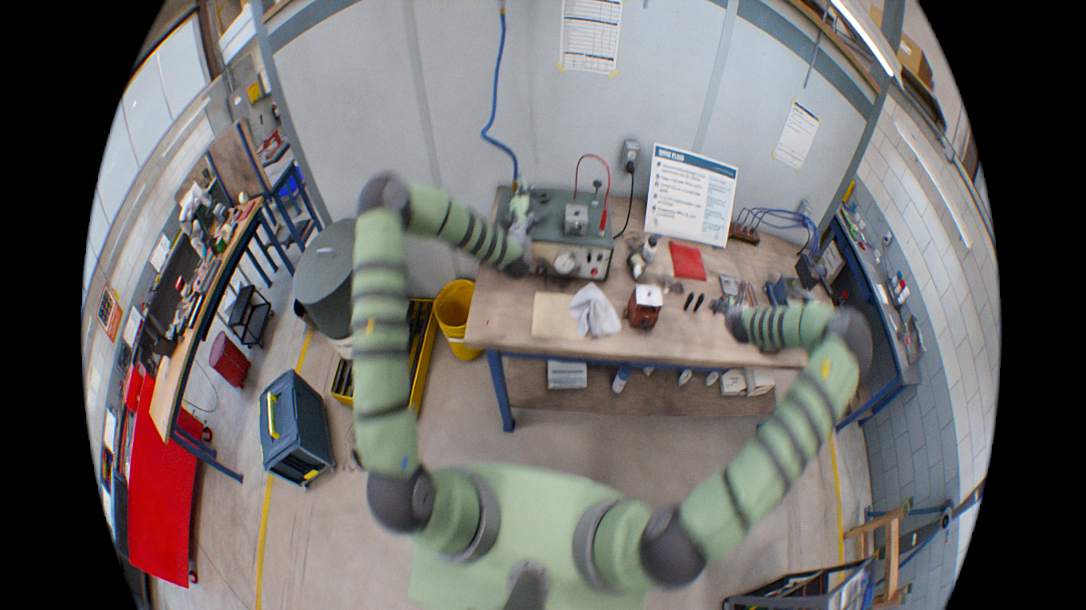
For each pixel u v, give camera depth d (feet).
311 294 3.522
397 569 4.270
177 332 2.770
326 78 2.742
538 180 4.212
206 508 3.589
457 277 5.911
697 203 3.642
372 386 1.231
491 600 1.598
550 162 3.975
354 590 3.922
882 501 3.512
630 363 3.508
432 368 6.188
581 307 3.235
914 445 2.583
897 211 3.430
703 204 3.636
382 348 1.269
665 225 3.824
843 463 4.818
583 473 5.279
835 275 6.422
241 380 5.429
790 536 4.283
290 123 3.102
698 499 1.178
